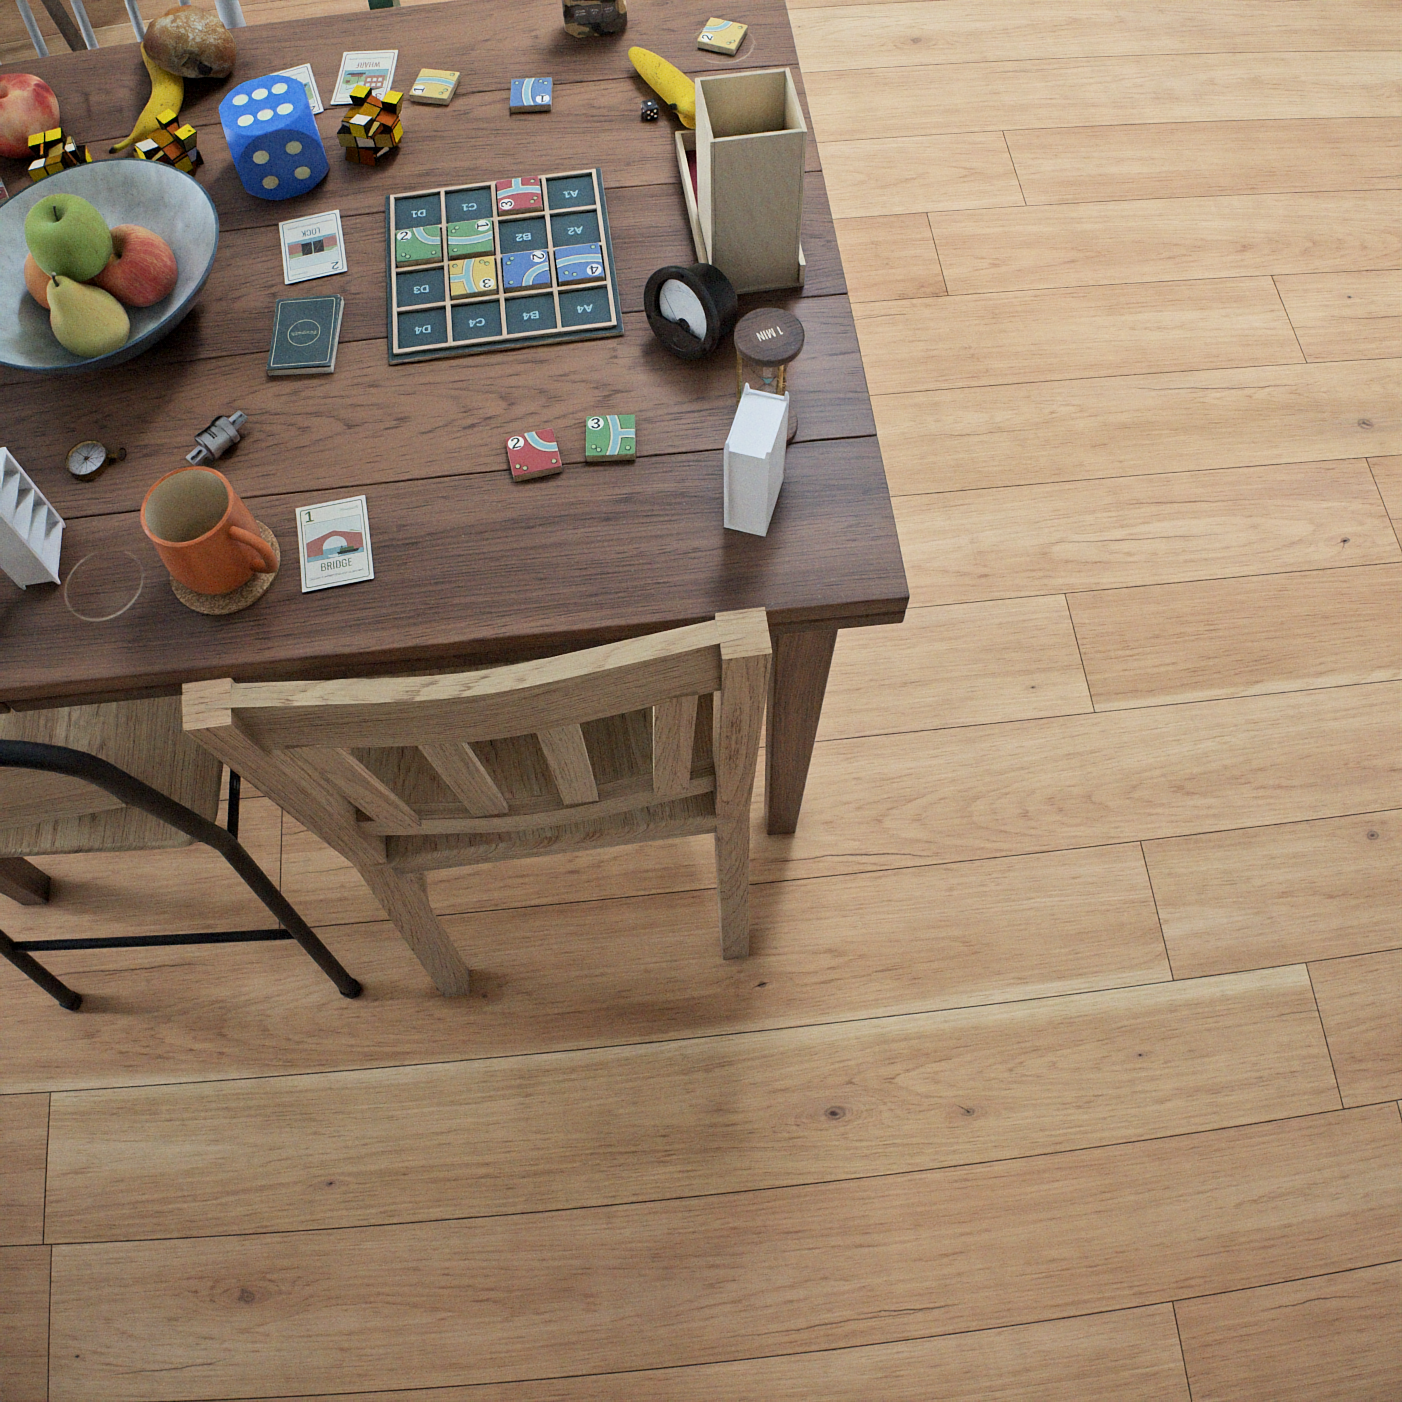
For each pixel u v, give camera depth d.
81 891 1.770
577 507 1.150
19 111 1.300
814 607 1.106
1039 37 2.491
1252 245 2.250
